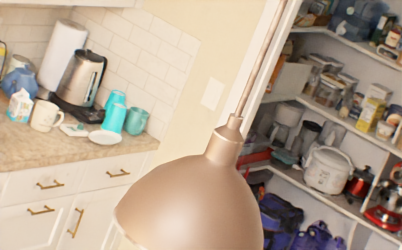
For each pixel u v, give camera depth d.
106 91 5.009
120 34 4.953
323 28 6.296
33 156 4.226
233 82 4.694
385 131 6.198
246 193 1.919
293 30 5.994
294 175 6.515
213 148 1.903
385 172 6.344
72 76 4.765
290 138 6.878
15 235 4.372
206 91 4.757
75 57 4.738
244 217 1.890
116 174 4.673
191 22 4.778
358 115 6.391
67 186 4.484
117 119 4.737
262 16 4.590
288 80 6.333
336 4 6.675
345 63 6.669
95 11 5.012
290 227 6.569
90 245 4.856
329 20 6.361
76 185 4.532
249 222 1.899
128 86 4.949
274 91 6.291
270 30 1.859
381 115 6.291
